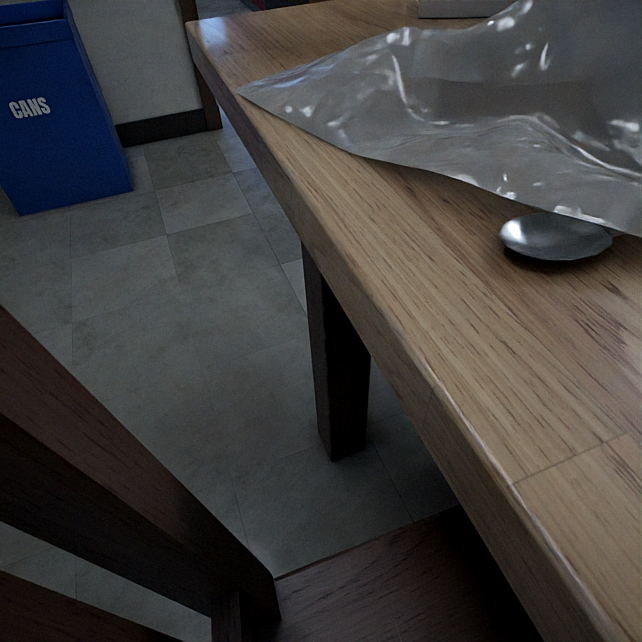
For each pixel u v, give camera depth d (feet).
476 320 0.642
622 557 0.431
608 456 0.499
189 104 6.420
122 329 4.058
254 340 3.910
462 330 0.631
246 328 4.009
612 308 0.648
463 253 0.744
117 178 5.482
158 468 0.707
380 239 0.778
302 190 0.898
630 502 0.465
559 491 0.475
